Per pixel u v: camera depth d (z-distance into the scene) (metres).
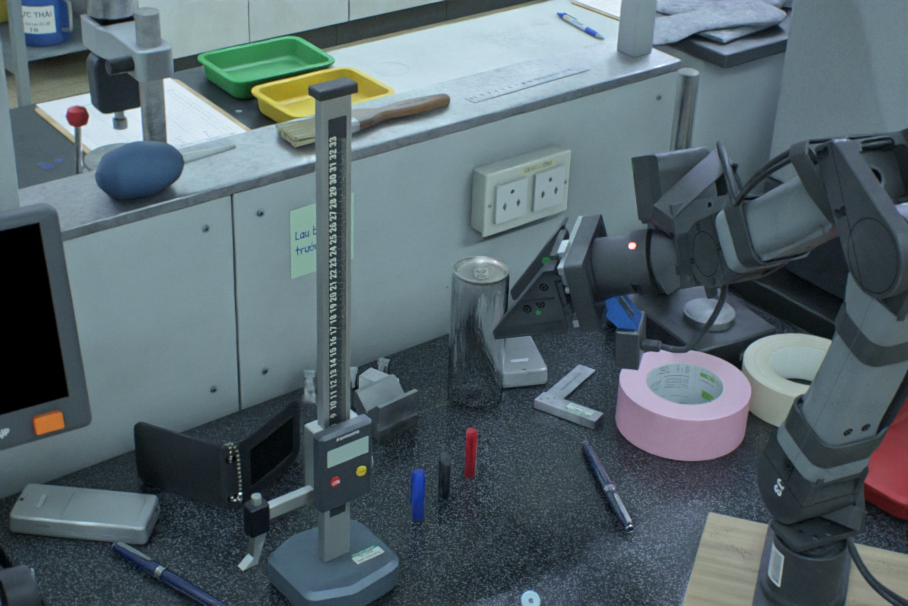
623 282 1.392
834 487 1.244
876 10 1.601
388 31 4.838
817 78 1.689
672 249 1.371
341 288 1.181
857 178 1.073
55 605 1.287
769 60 1.876
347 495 1.262
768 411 1.562
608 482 1.447
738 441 1.523
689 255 1.338
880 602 1.311
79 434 1.447
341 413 1.238
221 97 2.264
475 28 2.625
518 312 1.427
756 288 1.834
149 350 1.458
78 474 1.447
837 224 1.103
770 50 1.809
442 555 1.363
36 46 4.222
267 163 1.476
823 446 1.192
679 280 1.370
